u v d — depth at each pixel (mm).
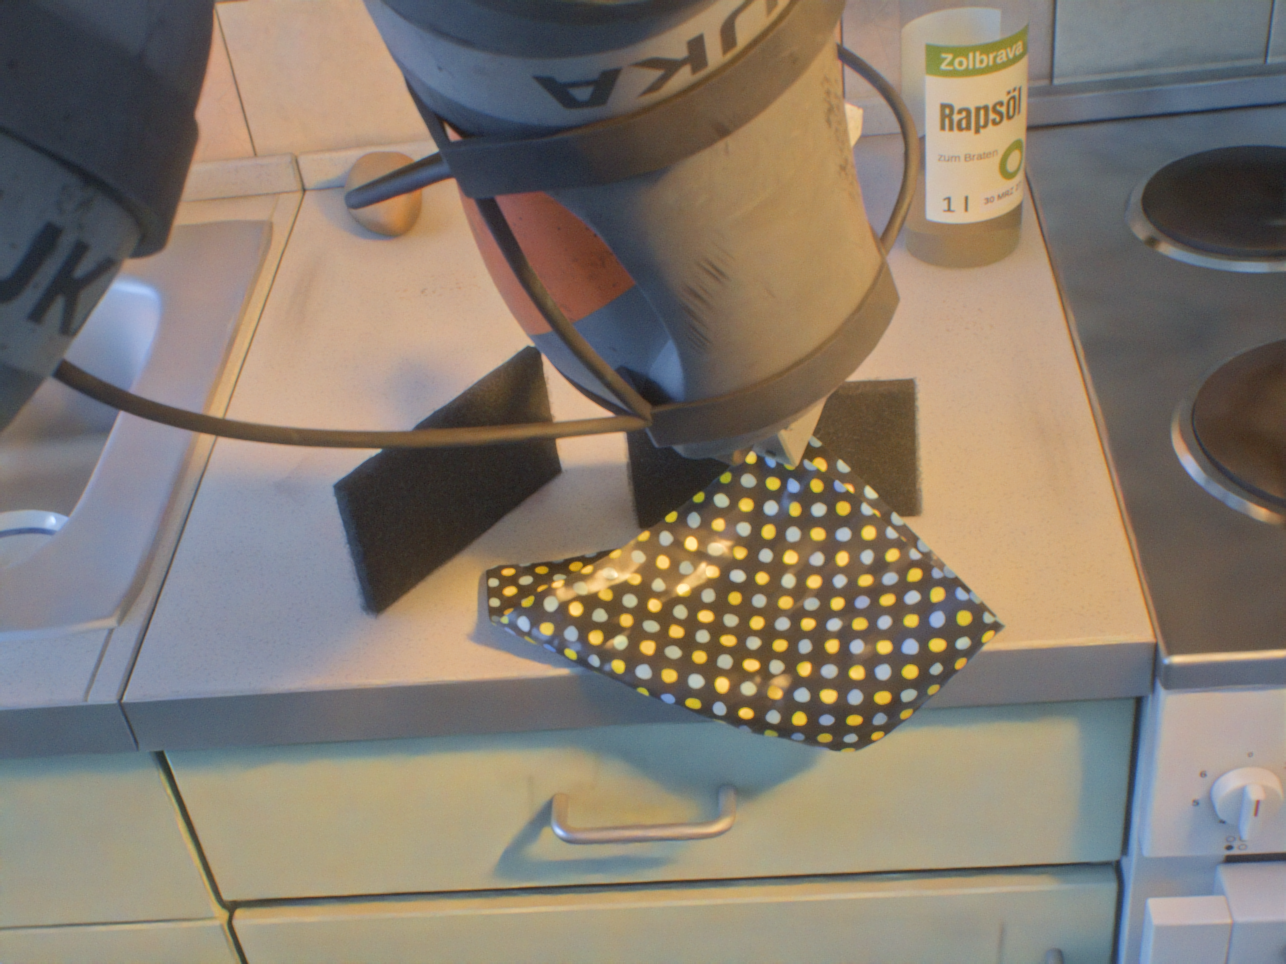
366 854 1082
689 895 1100
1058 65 1329
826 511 945
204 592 1044
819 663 917
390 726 982
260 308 1292
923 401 1095
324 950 1145
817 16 497
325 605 1020
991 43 1098
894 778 1014
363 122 1388
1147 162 1282
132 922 1143
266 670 983
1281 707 920
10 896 1126
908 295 1189
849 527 944
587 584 944
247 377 1219
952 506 1014
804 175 549
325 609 1017
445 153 514
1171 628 915
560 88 477
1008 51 1107
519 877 1088
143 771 1044
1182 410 1045
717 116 493
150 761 1038
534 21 447
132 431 1186
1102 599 939
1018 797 1019
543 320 651
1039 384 1092
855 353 624
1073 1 1297
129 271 1359
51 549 1096
